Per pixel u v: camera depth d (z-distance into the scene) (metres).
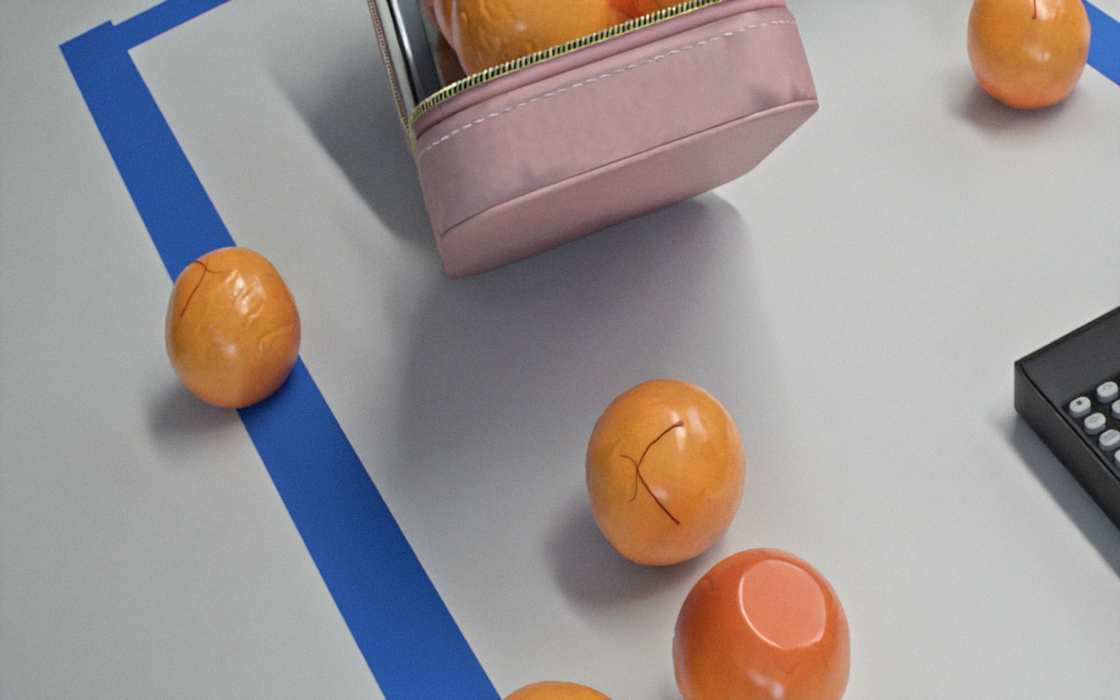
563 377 0.560
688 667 0.421
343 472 0.542
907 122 0.636
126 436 0.570
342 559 0.515
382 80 0.711
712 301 0.577
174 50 0.758
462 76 0.624
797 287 0.577
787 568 0.427
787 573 0.426
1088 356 0.503
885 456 0.515
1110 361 0.500
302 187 0.662
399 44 0.644
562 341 0.573
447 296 0.600
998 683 0.449
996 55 0.609
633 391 0.479
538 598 0.493
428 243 0.624
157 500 0.545
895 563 0.484
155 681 0.489
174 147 0.698
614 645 0.477
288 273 0.623
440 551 0.512
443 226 0.459
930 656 0.459
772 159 0.631
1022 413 0.510
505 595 0.496
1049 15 0.601
